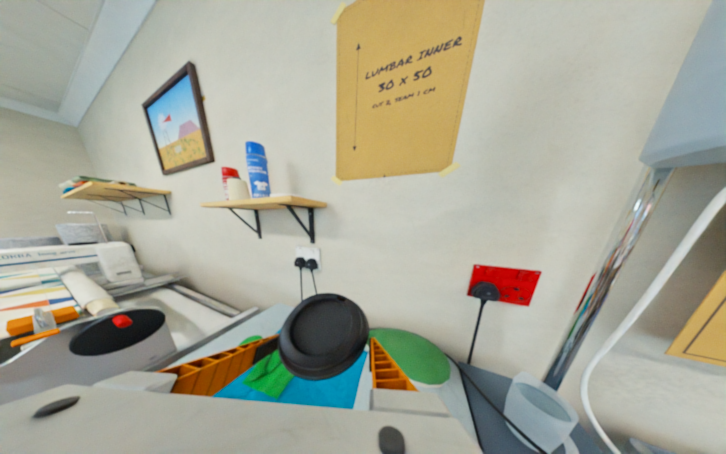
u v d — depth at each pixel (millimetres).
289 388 315
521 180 305
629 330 293
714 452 285
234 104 569
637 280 275
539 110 275
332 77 405
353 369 357
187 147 749
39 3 650
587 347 324
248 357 101
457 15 287
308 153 489
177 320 707
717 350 217
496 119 299
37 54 856
